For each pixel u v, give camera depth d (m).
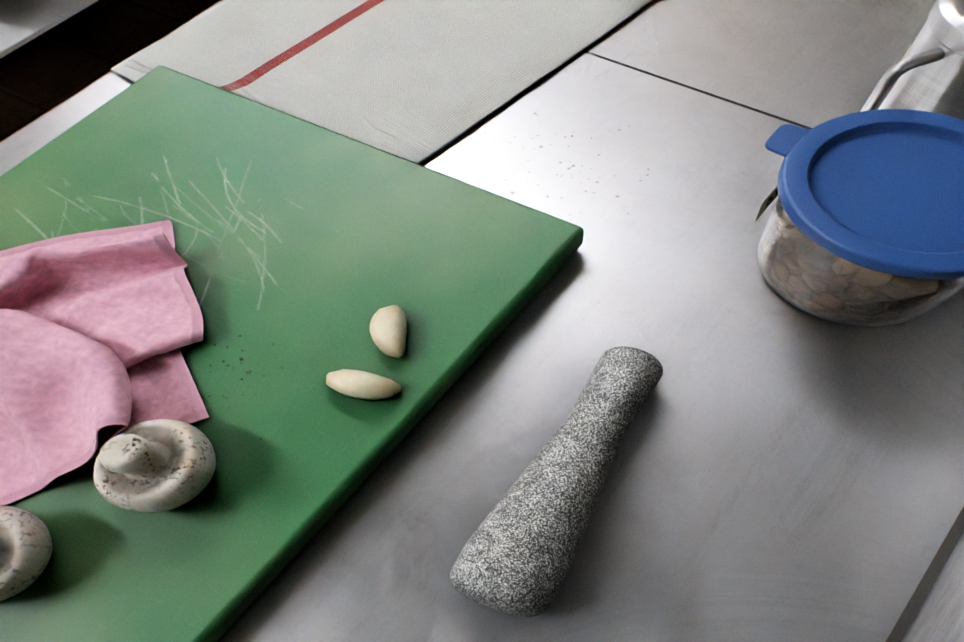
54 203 0.456
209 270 0.429
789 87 0.523
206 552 0.352
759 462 0.390
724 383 0.413
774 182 0.481
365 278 0.424
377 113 0.511
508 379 0.416
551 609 0.356
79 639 0.335
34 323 0.392
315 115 0.511
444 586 0.363
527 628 0.352
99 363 0.374
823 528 0.373
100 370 0.372
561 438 0.368
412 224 0.441
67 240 0.440
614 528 0.375
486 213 0.444
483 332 0.406
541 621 0.354
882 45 0.542
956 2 0.422
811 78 0.527
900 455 0.390
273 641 0.352
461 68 0.531
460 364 0.399
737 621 0.352
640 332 0.429
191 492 0.344
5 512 0.335
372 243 0.436
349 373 0.380
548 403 0.409
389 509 0.382
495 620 0.354
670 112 0.514
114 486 0.341
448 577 0.365
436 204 0.448
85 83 1.807
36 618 0.340
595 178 0.486
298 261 0.431
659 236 0.462
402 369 0.396
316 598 0.361
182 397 0.389
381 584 0.364
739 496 0.381
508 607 0.325
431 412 0.408
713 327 0.430
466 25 0.553
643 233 0.464
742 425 0.400
